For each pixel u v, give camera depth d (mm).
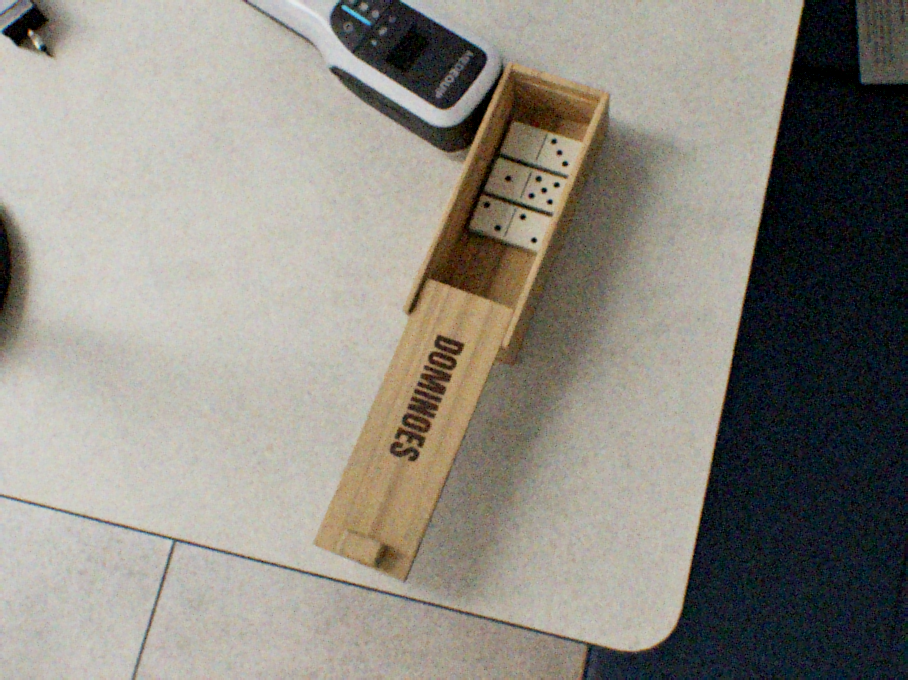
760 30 721
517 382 681
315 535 671
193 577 1421
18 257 738
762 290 971
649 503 654
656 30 729
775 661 895
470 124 683
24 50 776
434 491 624
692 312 680
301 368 698
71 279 729
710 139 706
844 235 975
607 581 646
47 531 1456
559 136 702
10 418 710
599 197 704
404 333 649
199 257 724
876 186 982
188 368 706
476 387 636
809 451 933
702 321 678
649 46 726
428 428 633
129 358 712
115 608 1422
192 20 768
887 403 936
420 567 659
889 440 928
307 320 705
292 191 728
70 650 1415
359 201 721
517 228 690
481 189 707
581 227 701
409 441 632
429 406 636
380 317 700
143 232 732
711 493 933
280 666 1382
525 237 688
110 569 1435
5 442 706
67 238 737
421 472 628
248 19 763
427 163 723
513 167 700
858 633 894
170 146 746
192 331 711
